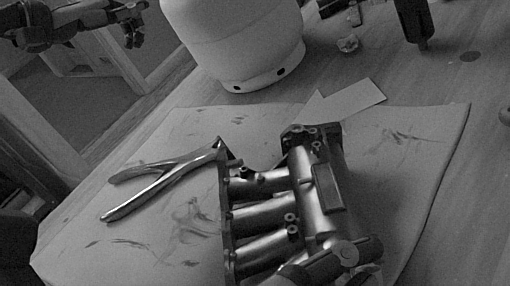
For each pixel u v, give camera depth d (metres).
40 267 0.684
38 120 1.839
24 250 0.151
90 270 0.627
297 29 0.754
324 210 0.420
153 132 0.842
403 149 0.537
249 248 0.464
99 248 0.656
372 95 0.635
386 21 0.770
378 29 0.762
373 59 0.704
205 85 0.894
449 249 0.421
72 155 1.955
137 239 0.632
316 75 0.742
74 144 3.148
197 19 0.693
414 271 0.420
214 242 0.561
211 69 0.769
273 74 0.773
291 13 0.739
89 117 3.386
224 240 0.472
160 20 3.237
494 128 0.501
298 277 0.212
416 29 0.628
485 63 0.585
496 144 0.484
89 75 4.097
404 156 0.528
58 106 3.866
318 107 0.670
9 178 2.571
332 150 0.487
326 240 0.405
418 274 0.416
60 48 4.385
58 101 3.961
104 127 3.136
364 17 0.814
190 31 0.718
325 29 0.845
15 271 0.150
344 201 0.432
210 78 0.907
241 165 0.569
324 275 0.218
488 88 0.550
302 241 0.446
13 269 0.150
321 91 0.702
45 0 3.495
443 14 0.710
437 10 0.726
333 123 0.502
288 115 0.691
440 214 0.452
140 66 3.168
